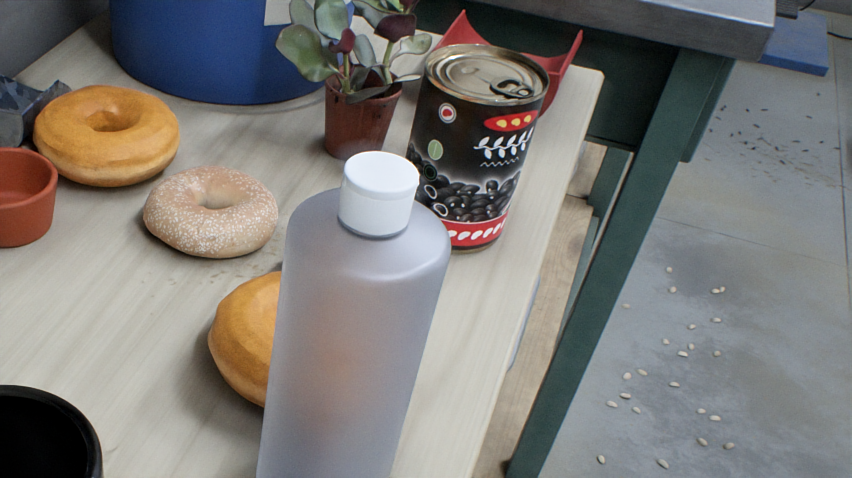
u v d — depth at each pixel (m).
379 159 0.354
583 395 1.719
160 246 0.615
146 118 0.660
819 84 2.668
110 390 0.519
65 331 0.552
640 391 1.734
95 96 0.680
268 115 0.745
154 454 0.488
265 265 0.606
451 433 0.508
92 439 0.366
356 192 0.344
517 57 0.593
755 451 1.639
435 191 0.597
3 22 0.749
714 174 2.293
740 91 2.615
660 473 1.592
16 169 0.630
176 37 0.721
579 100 0.787
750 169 2.317
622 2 0.854
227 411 0.512
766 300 1.946
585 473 1.585
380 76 0.685
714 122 2.480
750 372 1.785
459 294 0.594
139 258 0.605
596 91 0.803
